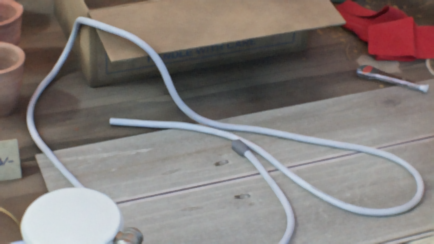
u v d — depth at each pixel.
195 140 1.240
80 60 1.367
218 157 1.213
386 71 1.385
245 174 1.187
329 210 1.136
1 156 1.163
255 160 1.194
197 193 1.157
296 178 1.171
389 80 1.353
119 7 1.287
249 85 1.348
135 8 1.283
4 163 1.166
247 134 1.252
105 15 1.268
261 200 1.149
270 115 1.287
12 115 1.281
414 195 1.160
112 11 1.275
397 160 1.205
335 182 1.178
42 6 1.516
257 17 1.283
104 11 1.274
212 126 1.253
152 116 1.285
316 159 1.214
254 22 1.275
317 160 1.212
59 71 1.368
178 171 1.189
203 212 1.130
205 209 1.134
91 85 1.334
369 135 1.256
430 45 1.425
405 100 1.321
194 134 1.250
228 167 1.198
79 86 1.338
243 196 1.154
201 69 1.378
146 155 1.213
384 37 1.426
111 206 0.915
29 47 1.418
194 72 1.372
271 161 1.200
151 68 1.351
